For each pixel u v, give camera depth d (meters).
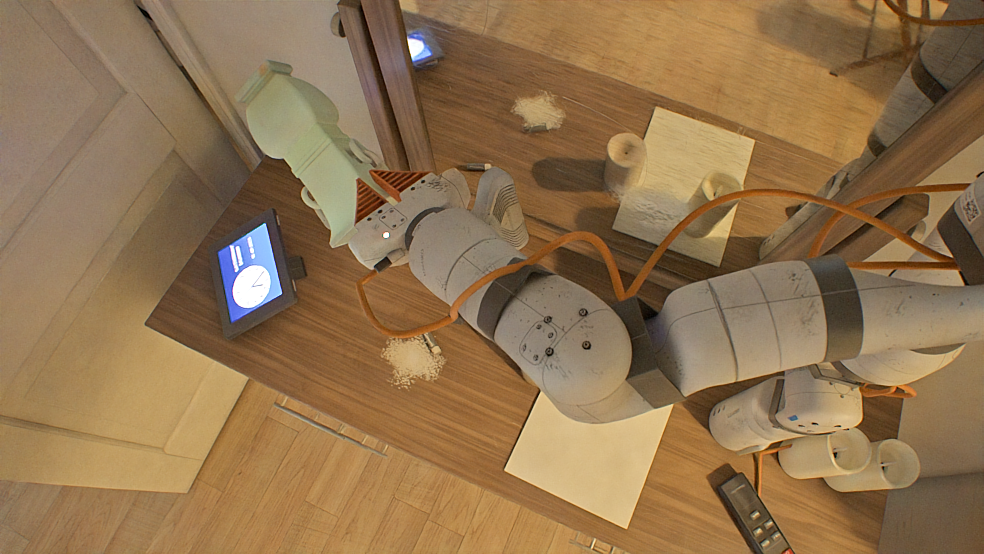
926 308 0.287
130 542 1.596
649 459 0.914
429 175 0.515
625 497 0.889
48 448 1.066
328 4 0.753
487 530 1.650
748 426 0.804
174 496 1.655
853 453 0.810
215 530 1.622
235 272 0.991
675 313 0.331
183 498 1.654
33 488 1.643
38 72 0.801
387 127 0.832
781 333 0.309
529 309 0.354
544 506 0.885
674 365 0.346
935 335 0.294
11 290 0.882
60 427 1.096
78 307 1.044
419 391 0.953
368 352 0.977
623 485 0.897
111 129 0.974
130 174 1.055
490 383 0.962
